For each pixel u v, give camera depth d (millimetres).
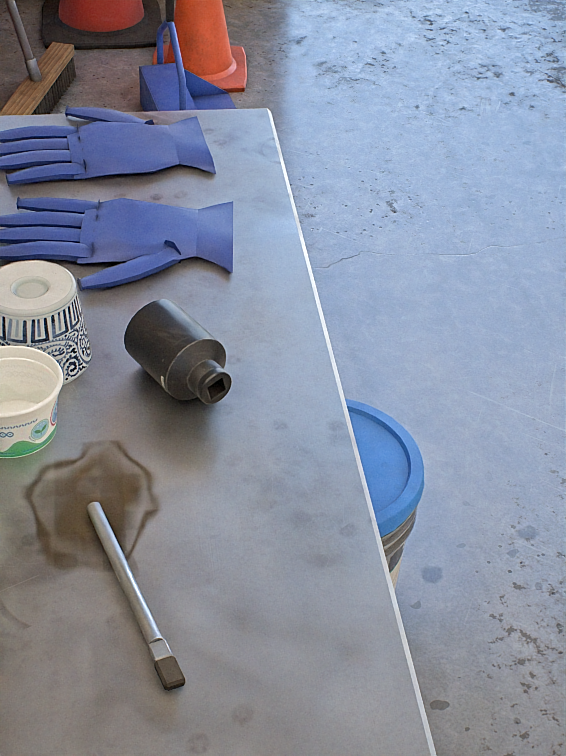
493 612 2254
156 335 925
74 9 3886
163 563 820
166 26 3410
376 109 3653
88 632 775
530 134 3573
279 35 3999
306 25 4062
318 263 3055
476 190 3335
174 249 1072
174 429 917
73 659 760
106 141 1203
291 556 828
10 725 723
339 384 966
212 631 779
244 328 1011
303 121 3584
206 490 872
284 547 834
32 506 853
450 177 3380
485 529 2407
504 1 4258
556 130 3596
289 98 3685
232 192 1164
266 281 1060
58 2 4079
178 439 910
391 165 3417
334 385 961
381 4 4205
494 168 3424
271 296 1044
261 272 1070
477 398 2696
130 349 947
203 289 1048
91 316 1015
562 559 2356
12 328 916
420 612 2248
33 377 921
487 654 2183
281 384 960
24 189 1155
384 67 3856
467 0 4254
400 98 3709
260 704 740
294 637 778
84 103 3618
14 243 1079
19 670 752
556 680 2146
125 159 1174
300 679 755
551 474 2527
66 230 1085
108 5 3865
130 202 1123
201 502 863
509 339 2855
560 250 3135
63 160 1177
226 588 806
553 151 3505
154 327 929
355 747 720
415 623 2228
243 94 3693
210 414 931
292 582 812
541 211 3268
